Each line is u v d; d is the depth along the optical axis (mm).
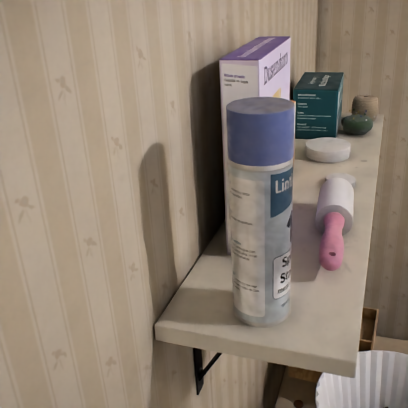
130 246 497
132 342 522
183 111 593
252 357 539
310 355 513
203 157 676
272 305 544
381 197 1725
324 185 784
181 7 559
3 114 314
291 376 1221
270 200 490
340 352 512
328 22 1548
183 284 636
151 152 521
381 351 1025
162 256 575
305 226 759
